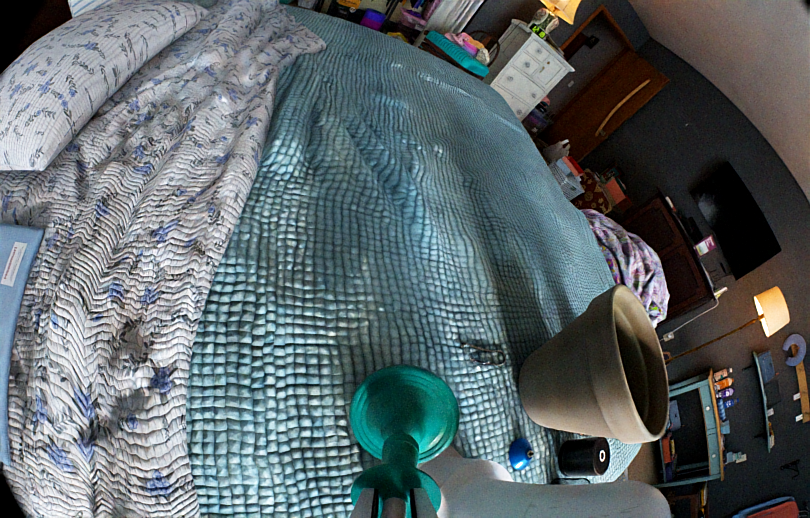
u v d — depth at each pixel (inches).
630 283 37.44
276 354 10.85
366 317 14.48
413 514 3.62
